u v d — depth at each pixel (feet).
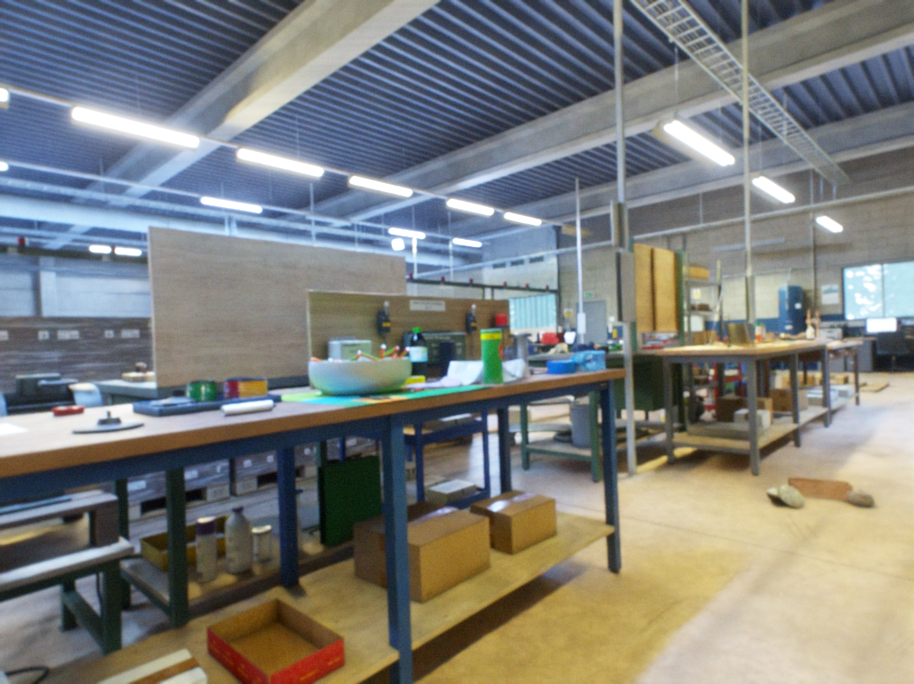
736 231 45.817
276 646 4.840
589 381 6.846
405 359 5.152
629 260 12.780
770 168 38.034
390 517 4.712
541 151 32.261
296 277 6.670
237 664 4.401
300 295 6.704
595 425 12.148
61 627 6.755
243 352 6.168
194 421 3.701
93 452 2.997
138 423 3.507
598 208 47.032
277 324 6.474
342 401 4.576
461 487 9.068
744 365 24.557
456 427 8.727
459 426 8.779
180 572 5.777
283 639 4.947
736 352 12.387
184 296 5.728
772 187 21.402
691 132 15.473
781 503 10.215
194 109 28.547
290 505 6.030
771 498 10.289
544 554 6.622
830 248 41.470
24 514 5.199
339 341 6.312
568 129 31.372
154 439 3.212
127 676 3.997
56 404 5.722
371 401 4.477
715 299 47.108
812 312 42.359
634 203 44.790
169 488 5.733
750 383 12.334
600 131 29.607
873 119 34.310
